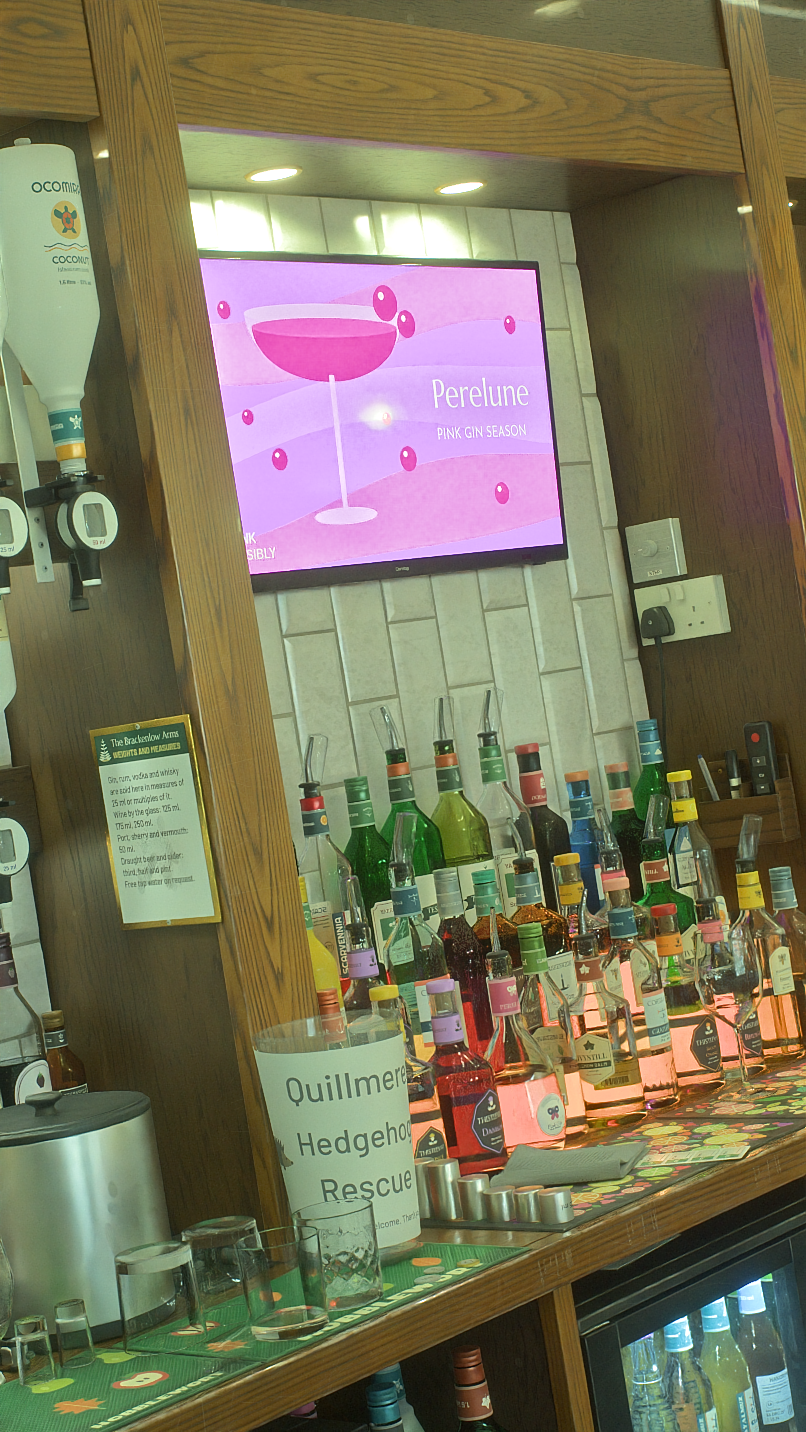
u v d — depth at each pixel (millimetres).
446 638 3443
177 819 2677
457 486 3414
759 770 3613
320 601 3264
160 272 2676
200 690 2649
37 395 2715
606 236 3726
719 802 3642
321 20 2919
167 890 2701
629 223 3696
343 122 2928
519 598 3570
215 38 2785
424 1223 2737
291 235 3304
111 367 2681
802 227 4242
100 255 2672
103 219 2659
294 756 3197
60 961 2848
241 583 2712
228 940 2653
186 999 2712
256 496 3124
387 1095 2557
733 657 3657
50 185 2579
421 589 3414
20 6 2579
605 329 3746
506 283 3512
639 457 3730
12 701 2854
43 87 2589
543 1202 2638
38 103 2581
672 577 3714
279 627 3209
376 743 3313
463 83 3101
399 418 3331
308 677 3232
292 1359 2270
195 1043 2710
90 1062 2832
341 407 3247
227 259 3105
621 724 3715
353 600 3312
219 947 2668
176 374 2676
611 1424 2621
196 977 2697
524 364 3534
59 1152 2429
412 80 3029
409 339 3353
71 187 2599
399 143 3000
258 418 3133
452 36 3096
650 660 3757
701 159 3471
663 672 3691
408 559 3333
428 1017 3058
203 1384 2221
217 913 2652
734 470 3620
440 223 3534
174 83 2730
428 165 3271
